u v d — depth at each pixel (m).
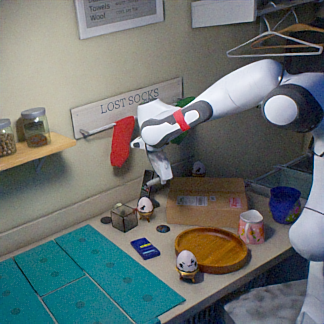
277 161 2.098
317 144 0.783
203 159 1.823
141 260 1.252
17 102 1.316
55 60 1.338
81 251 1.359
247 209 1.282
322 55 1.600
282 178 1.978
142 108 1.195
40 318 1.081
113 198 1.607
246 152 1.955
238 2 1.340
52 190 1.480
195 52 1.618
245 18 1.334
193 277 1.100
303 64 1.697
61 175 1.480
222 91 0.922
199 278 1.119
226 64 1.720
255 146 1.975
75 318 1.056
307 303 0.921
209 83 1.704
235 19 1.371
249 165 1.996
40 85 1.338
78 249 1.374
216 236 1.282
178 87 1.607
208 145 1.812
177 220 1.407
